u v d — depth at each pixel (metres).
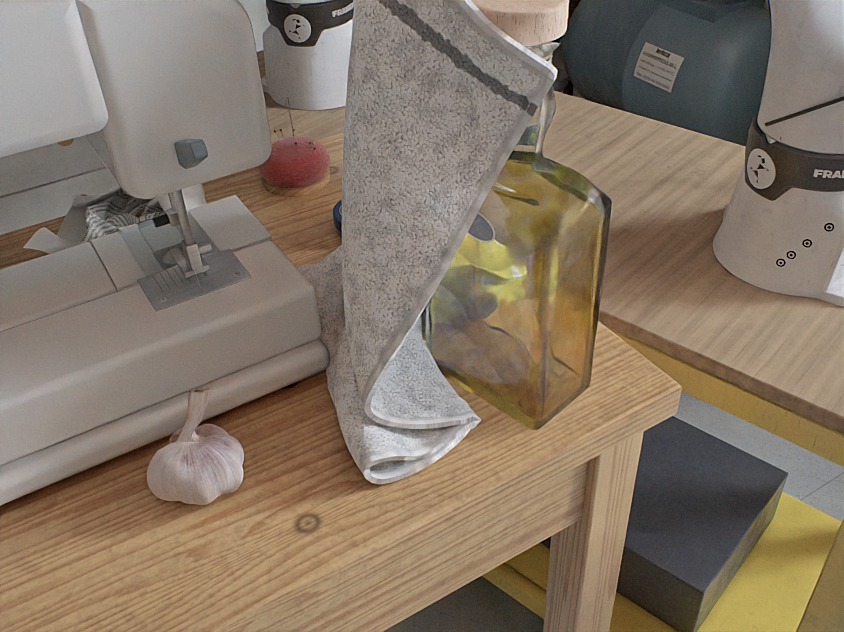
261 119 0.498
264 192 0.828
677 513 1.106
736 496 1.124
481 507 0.534
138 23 0.432
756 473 1.154
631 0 2.164
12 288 0.583
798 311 0.783
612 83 2.207
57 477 0.527
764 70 1.969
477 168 0.472
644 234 0.894
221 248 0.612
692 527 1.088
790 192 0.760
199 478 0.499
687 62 1.996
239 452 0.523
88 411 0.525
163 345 0.531
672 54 2.028
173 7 0.437
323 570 0.484
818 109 0.709
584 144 1.059
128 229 0.701
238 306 0.556
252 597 0.472
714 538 1.073
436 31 0.445
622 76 2.161
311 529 0.507
